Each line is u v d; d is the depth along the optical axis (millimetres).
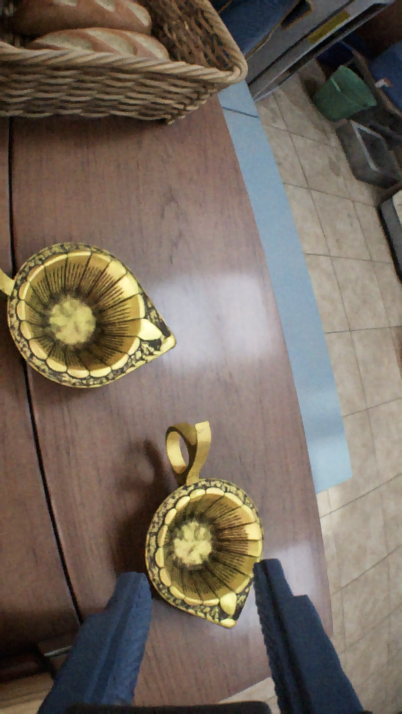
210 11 292
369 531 1464
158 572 234
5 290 223
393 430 1647
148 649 239
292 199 1624
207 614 243
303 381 788
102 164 301
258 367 333
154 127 335
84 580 233
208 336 315
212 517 278
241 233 355
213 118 374
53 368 229
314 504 333
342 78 1720
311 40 1118
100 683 93
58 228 274
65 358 247
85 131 300
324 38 1102
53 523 239
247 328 335
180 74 256
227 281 336
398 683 1439
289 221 869
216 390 309
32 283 235
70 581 230
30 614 211
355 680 1299
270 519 309
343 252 1717
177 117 329
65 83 240
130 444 268
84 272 261
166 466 277
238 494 272
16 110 257
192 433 250
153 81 262
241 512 272
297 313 818
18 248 257
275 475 319
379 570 1460
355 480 1471
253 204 826
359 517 1448
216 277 331
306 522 325
